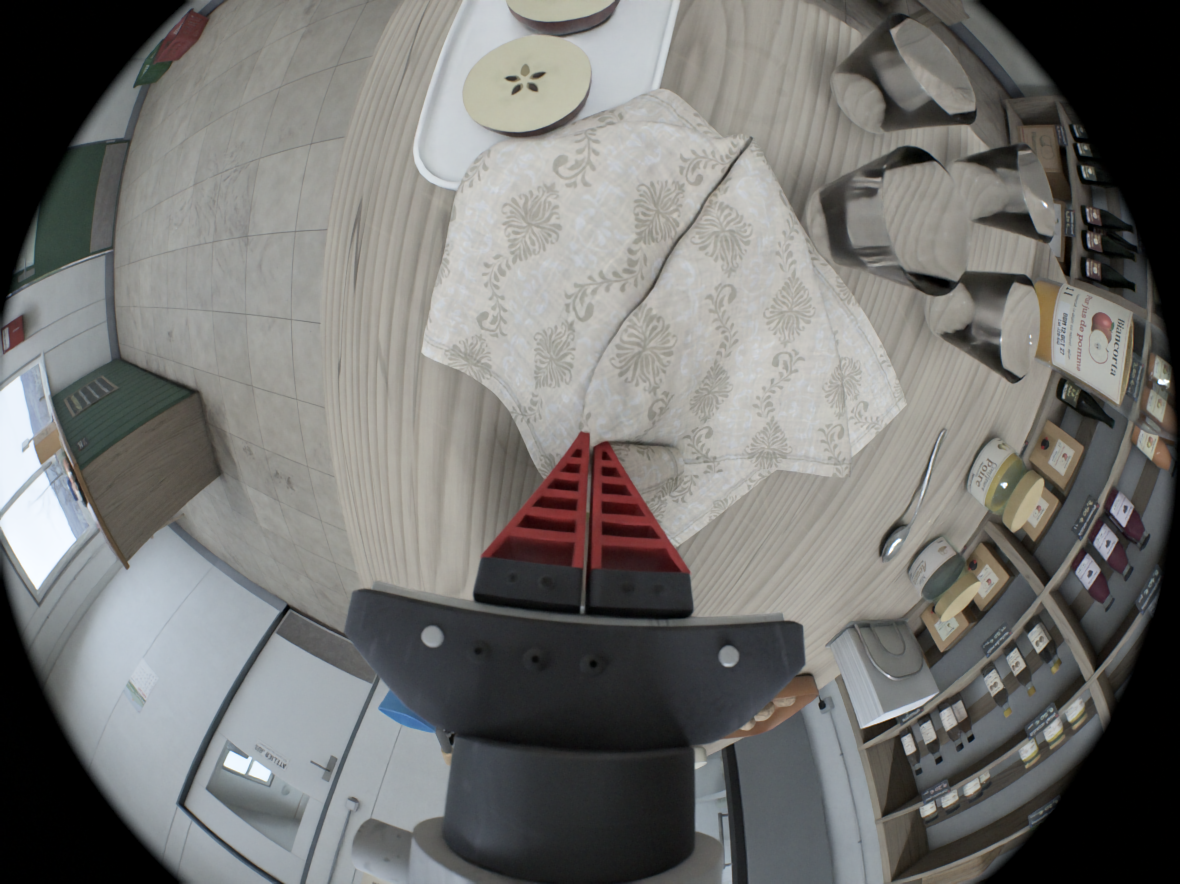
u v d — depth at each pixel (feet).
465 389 0.668
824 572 0.854
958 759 1.279
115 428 1.943
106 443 1.664
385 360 0.648
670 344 0.469
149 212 1.825
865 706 0.723
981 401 0.549
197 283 2.743
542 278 0.489
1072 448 1.025
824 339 0.510
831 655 1.118
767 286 0.470
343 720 4.844
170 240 2.278
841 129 0.350
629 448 0.547
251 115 1.622
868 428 0.630
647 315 0.443
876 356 0.554
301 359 3.322
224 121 1.505
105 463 1.632
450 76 0.356
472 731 0.195
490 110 0.349
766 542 0.803
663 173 0.395
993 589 1.863
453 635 0.248
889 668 0.801
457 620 0.258
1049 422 1.409
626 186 0.393
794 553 0.819
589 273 0.447
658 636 0.263
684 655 0.251
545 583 0.304
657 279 0.475
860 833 1.805
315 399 3.569
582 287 0.459
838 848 1.893
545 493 0.399
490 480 0.767
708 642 0.259
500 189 0.406
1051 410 1.390
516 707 0.211
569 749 0.185
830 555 0.820
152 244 2.199
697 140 0.378
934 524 0.755
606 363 0.468
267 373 3.430
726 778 3.728
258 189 2.237
